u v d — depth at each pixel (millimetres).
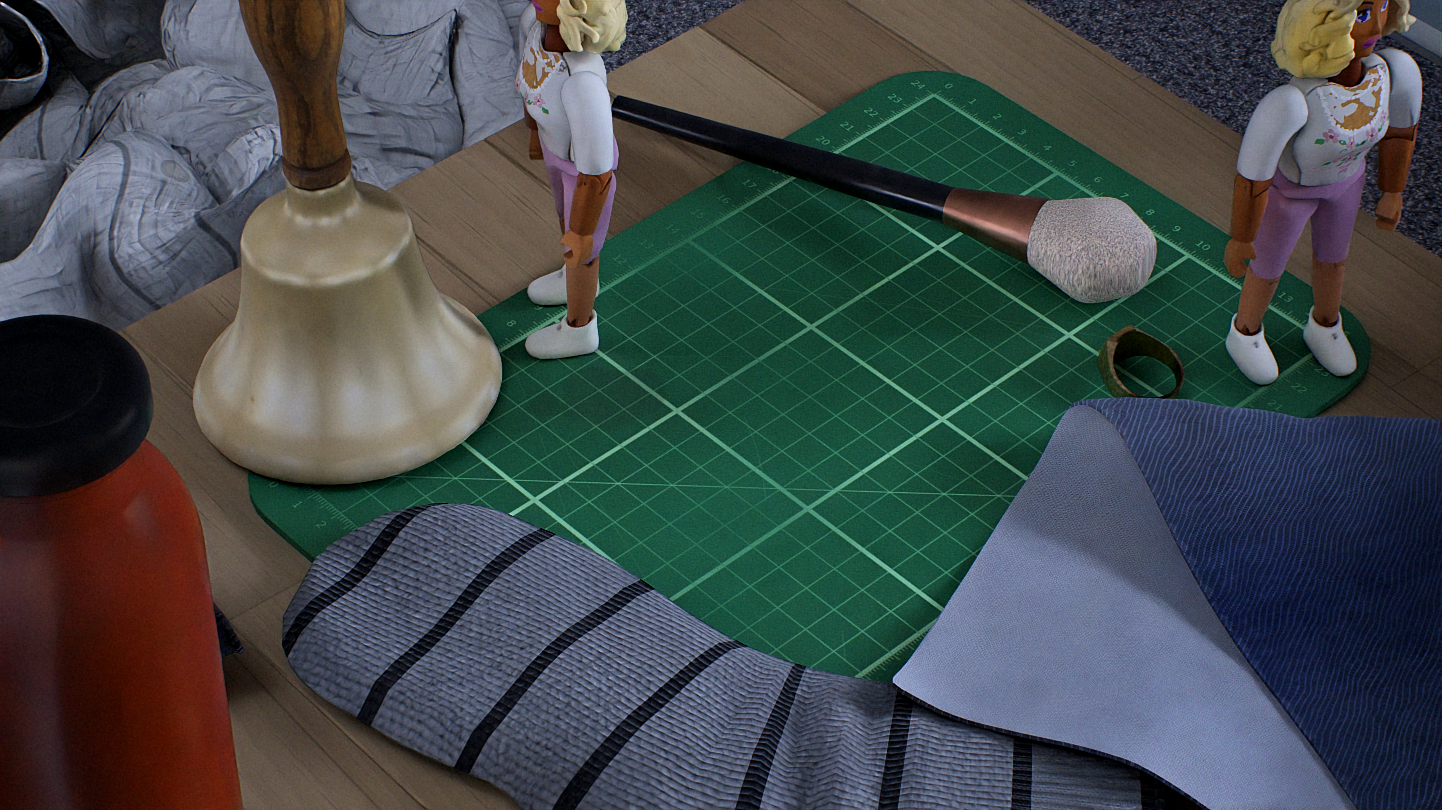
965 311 876
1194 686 769
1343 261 845
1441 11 944
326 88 783
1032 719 752
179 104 1171
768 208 908
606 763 739
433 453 825
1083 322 874
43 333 572
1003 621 787
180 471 832
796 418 844
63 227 1064
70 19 1222
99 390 561
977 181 918
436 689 760
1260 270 838
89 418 556
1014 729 748
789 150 907
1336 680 775
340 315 808
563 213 853
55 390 561
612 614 780
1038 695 761
